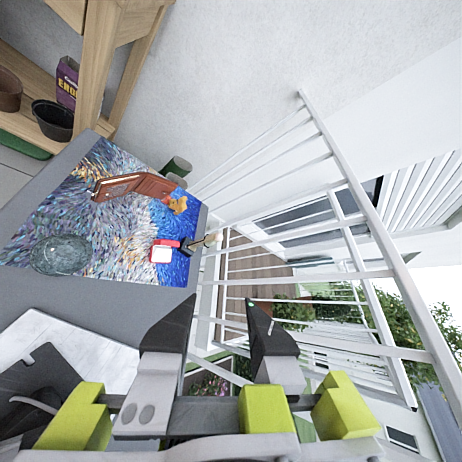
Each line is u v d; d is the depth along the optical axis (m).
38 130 0.472
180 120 0.703
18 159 0.543
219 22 0.431
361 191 0.276
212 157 0.889
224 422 0.061
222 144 0.809
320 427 0.072
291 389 0.074
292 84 0.557
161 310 0.360
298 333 0.264
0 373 0.168
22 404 0.166
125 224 0.349
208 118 0.690
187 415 0.061
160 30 0.450
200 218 0.567
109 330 0.273
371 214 0.251
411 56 0.459
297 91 0.576
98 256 0.291
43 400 0.164
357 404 0.067
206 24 0.436
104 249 0.303
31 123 0.462
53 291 0.232
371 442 0.060
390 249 0.217
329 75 0.524
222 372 0.327
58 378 0.198
